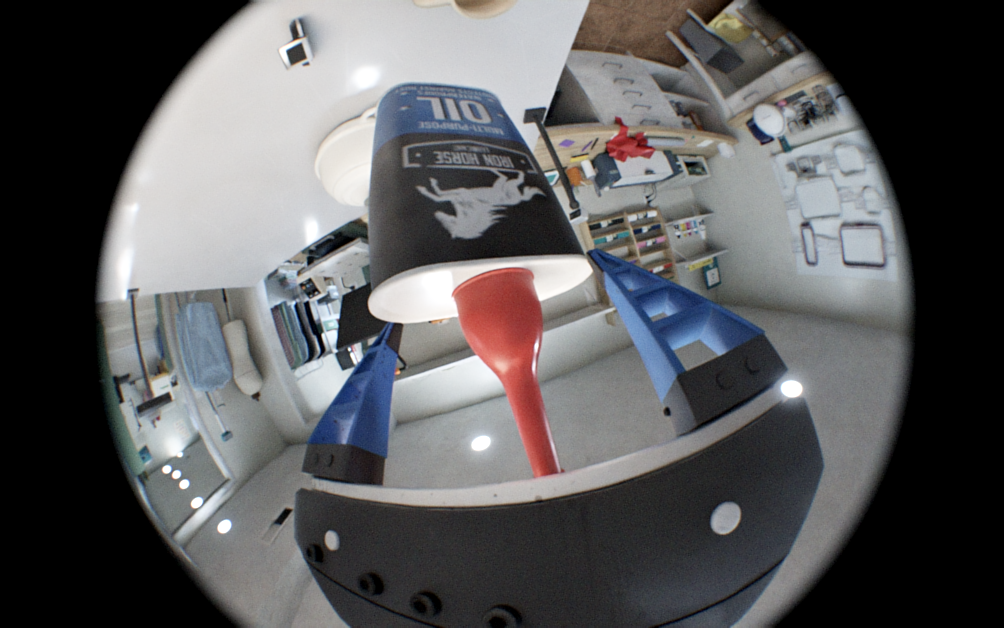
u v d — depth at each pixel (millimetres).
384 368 89
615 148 897
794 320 843
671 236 1602
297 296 2401
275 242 574
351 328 1070
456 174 87
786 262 885
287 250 679
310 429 1585
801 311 831
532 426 85
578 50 752
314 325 2277
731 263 1439
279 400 1543
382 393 83
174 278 252
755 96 367
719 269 1601
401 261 71
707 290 1694
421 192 79
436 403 1642
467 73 304
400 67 234
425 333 1569
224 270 473
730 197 1190
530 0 136
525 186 99
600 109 827
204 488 641
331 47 125
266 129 193
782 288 977
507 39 229
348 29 108
